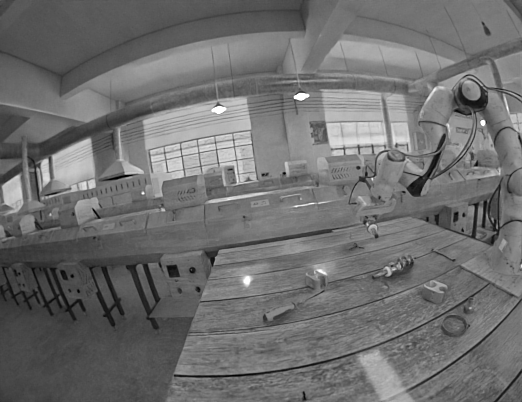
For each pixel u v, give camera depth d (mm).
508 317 237
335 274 759
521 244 334
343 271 768
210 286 806
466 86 364
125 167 4214
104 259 1378
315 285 680
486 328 261
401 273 649
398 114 5785
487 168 1509
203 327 556
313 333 480
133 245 1355
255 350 450
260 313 602
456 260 598
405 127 6010
